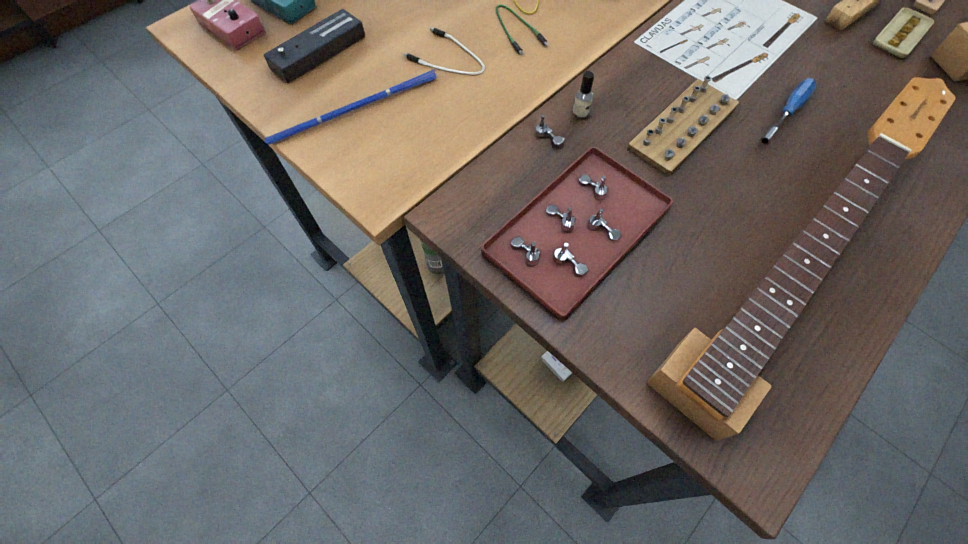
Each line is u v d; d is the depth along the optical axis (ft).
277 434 4.520
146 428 4.535
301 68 2.709
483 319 5.064
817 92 2.725
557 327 2.068
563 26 2.966
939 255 2.247
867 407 4.681
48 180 5.838
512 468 4.402
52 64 6.753
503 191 2.393
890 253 2.249
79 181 5.835
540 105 2.684
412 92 2.698
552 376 4.169
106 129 6.216
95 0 7.091
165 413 4.599
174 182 5.840
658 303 2.123
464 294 2.952
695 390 1.669
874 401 4.708
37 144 6.093
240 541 4.119
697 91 2.563
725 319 2.091
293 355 4.869
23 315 5.041
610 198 2.363
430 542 4.128
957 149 2.542
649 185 2.348
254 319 5.042
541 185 2.412
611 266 2.139
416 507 4.250
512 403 4.122
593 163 2.462
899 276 2.194
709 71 2.793
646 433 1.917
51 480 4.324
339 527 4.174
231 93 2.683
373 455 4.443
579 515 4.232
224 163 5.979
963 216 2.348
